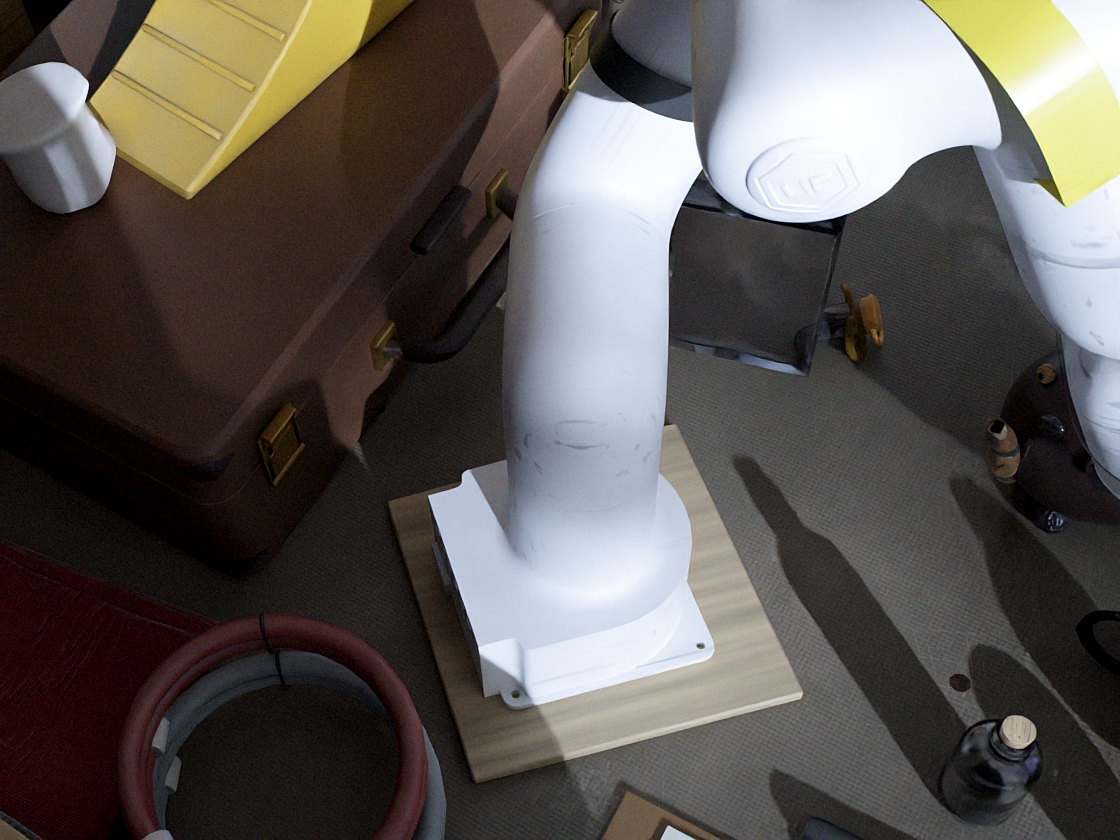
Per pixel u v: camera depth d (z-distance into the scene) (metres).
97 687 0.942
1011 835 0.793
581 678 0.865
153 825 0.795
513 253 0.747
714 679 0.864
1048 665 0.839
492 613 0.836
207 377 0.877
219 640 0.851
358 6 0.979
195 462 0.851
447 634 0.914
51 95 0.928
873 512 0.913
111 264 0.944
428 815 0.823
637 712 0.862
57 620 0.974
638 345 0.684
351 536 0.978
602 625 0.818
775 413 0.966
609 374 0.675
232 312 0.901
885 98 0.499
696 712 0.855
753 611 0.883
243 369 0.875
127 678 0.939
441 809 0.826
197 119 0.968
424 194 0.936
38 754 0.919
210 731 0.920
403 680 0.913
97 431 0.904
